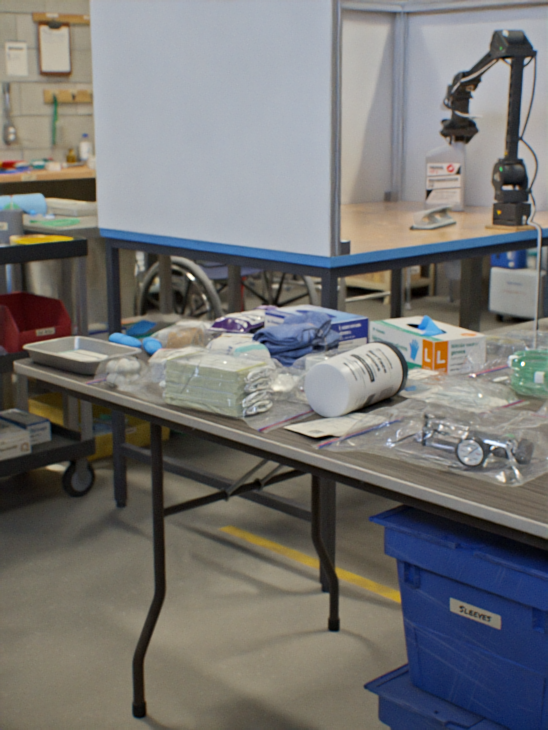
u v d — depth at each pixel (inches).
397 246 121.44
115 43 132.55
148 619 96.96
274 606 119.12
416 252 122.67
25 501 150.58
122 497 147.98
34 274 186.68
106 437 168.39
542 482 67.08
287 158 115.35
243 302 229.77
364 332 102.76
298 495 152.57
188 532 139.60
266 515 145.25
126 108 132.97
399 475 68.40
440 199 159.23
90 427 149.92
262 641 111.42
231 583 124.82
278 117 115.36
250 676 104.66
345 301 215.94
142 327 179.86
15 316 156.65
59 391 96.18
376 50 169.63
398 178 175.28
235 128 120.18
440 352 92.28
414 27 170.61
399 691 77.73
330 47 109.05
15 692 101.96
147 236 134.28
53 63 280.24
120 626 114.69
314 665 106.67
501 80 161.17
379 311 285.32
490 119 163.50
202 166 124.91
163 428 176.37
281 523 142.48
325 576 121.92
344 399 79.61
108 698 100.89
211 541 136.73
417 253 122.81
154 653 109.07
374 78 170.29
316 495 108.46
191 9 122.21
